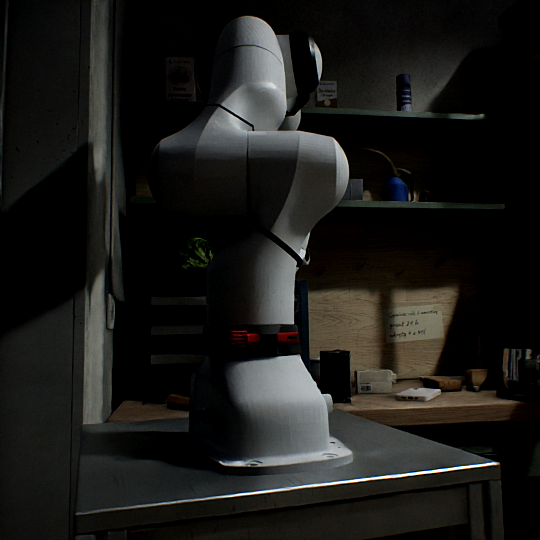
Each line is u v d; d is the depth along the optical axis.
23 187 0.890
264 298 0.608
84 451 0.595
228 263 0.615
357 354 1.668
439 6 1.890
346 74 1.810
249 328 0.595
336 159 0.632
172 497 0.429
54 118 0.910
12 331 0.862
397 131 1.701
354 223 1.715
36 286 0.875
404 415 1.123
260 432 0.515
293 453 0.517
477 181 1.835
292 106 1.028
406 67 1.845
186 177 0.625
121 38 1.525
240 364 0.576
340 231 1.705
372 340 1.680
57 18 0.929
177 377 1.333
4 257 0.873
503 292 1.803
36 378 0.859
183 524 0.421
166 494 0.437
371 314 1.689
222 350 0.595
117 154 1.436
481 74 1.859
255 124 0.719
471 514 0.502
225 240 1.649
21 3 0.923
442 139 1.781
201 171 0.623
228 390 0.553
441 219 1.732
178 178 0.627
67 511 0.844
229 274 0.613
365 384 1.357
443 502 0.496
